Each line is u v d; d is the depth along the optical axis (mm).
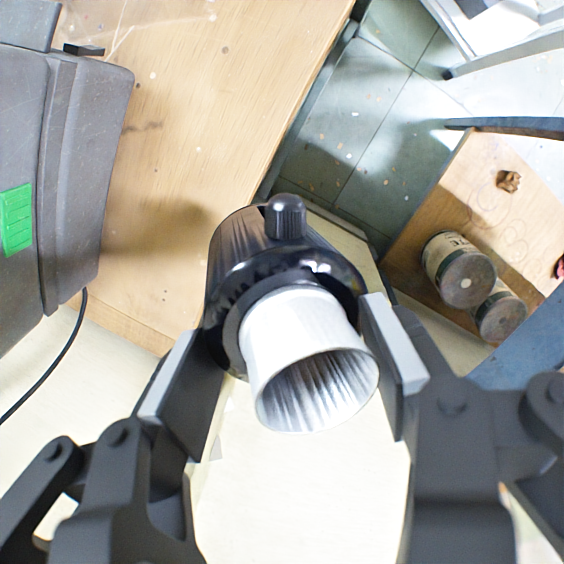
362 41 681
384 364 55
